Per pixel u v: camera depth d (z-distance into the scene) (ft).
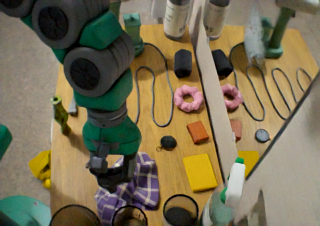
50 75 6.733
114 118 1.430
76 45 1.213
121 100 1.370
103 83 1.239
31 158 5.597
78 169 2.627
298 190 1.666
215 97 3.095
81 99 1.341
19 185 5.250
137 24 3.124
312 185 1.529
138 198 2.504
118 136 1.485
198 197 2.705
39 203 5.026
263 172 2.107
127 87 1.416
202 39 3.442
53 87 6.576
